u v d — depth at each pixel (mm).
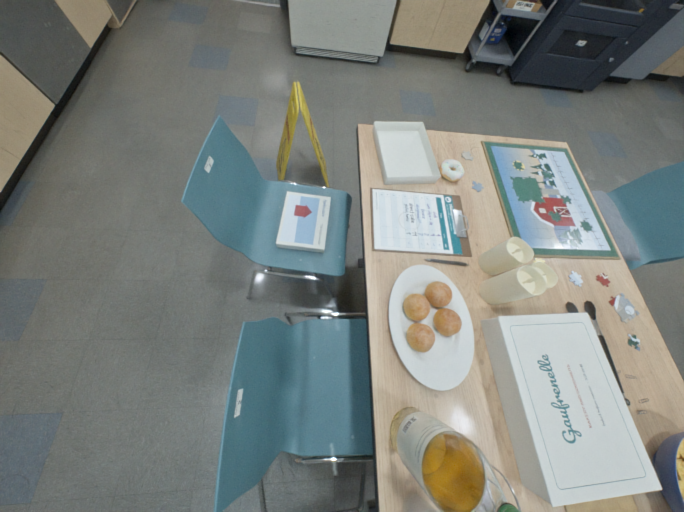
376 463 512
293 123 1134
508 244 654
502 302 643
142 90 1797
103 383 1102
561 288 727
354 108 1992
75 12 1631
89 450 1011
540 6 1934
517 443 539
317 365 832
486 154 901
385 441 529
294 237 954
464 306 649
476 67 2430
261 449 597
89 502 953
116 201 1442
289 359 801
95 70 1818
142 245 1361
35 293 1208
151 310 1240
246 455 525
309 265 956
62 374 1097
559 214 826
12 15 1295
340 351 856
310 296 1363
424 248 719
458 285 691
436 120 2055
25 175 1437
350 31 1968
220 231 786
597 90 2531
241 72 1997
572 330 602
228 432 466
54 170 1471
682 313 1609
